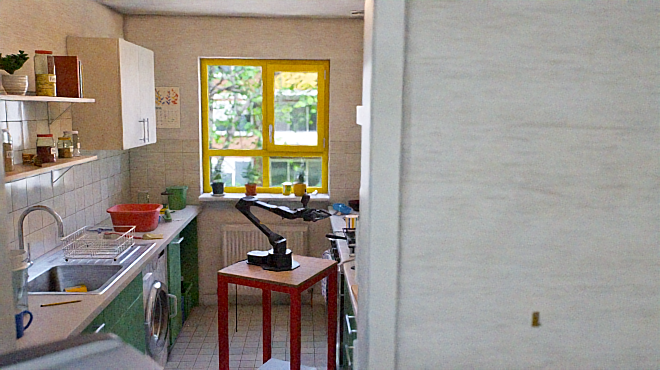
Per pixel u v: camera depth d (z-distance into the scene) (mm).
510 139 1365
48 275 2828
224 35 4527
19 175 2397
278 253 2932
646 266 1430
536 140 1368
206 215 4731
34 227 2987
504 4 1318
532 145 1370
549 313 1435
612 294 1436
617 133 1376
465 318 1426
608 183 1393
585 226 1406
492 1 1315
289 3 3913
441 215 1384
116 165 4303
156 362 3444
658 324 1454
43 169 2620
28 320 2151
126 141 3565
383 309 1396
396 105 1325
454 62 1331
